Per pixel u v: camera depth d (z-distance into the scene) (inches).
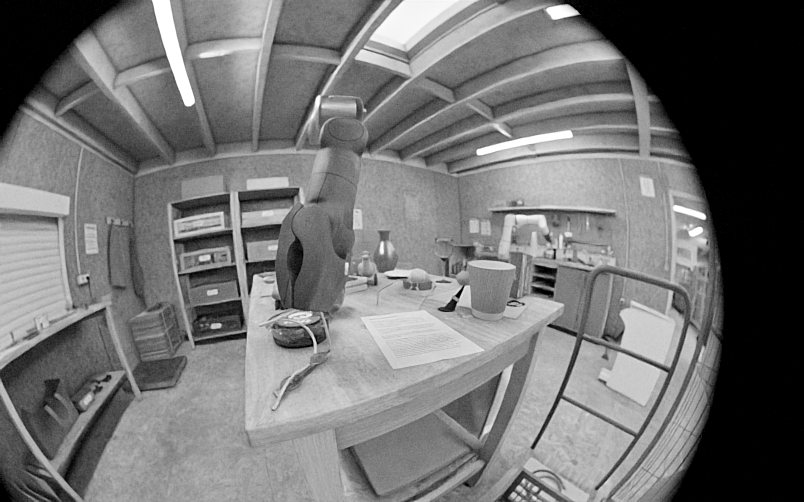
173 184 83.39
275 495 30.60
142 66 17.08
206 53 22.87
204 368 76.48
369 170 119.82
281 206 108.51
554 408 22.70
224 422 49.24
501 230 123.03
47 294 24.12
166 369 68.51
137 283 82.33
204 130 60.62
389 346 13.11
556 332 78.68
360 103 9.45
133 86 23.04
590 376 43.36
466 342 12.51
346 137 9.26
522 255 18.14
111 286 61.73
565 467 18.57
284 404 8.58
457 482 23.38
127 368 49.34
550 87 26.71
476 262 17.00
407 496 22.51
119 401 49.69
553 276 80.28
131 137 48.08
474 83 41.73
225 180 93.86
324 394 9.17
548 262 78.62
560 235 81.39
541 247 94.09
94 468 22.13
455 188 146.18
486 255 116.18
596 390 36.68
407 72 41.77
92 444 28.51
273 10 14.64
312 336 12.75
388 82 52.87
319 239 8.96
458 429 32.83
